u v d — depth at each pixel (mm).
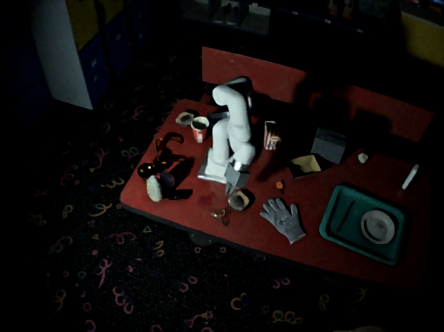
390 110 2050
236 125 1393
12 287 2053
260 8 3924
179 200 1666
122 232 2367
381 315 2001
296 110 3119
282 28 3799
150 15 3373
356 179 1755
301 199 1680
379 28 3554
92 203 2499
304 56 3629
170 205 1649
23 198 2496
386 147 2280
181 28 3907
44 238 2304
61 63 2617
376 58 3694
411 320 1959
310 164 1806
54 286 2093
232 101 1339
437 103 3282
